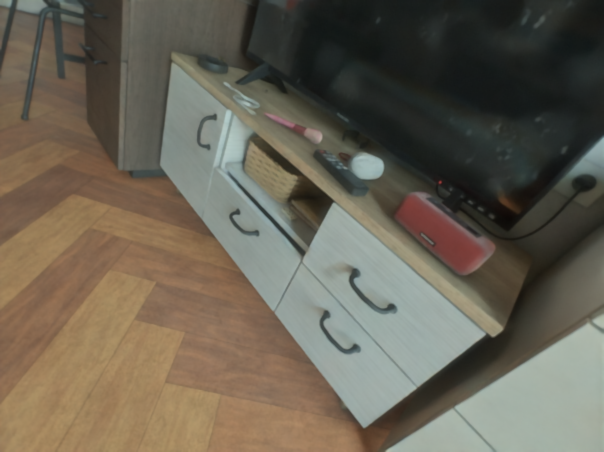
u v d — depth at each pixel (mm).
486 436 458
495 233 751
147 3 850
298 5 830
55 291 740
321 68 816
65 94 1507
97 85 1095
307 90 863
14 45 1719
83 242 879
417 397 745
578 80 483
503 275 574
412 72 656
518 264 647
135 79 955
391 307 546
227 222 896
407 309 534
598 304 361
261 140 900
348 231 592
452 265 494
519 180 560
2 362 595
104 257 866
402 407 855
